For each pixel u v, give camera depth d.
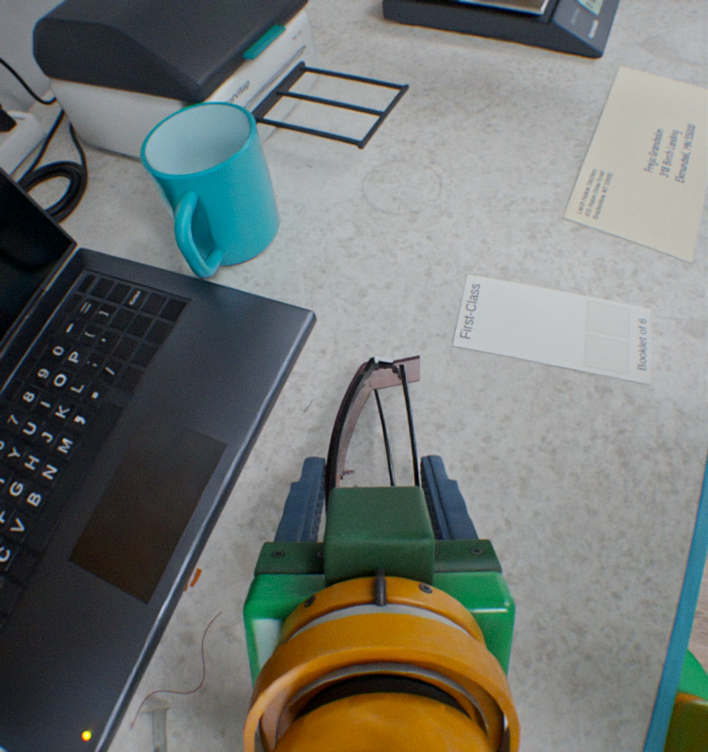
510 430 0.332
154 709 0.264
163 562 0.301
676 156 0.425
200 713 0.276
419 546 0.149
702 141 0.431
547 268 0.384
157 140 0.361
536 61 0.504
